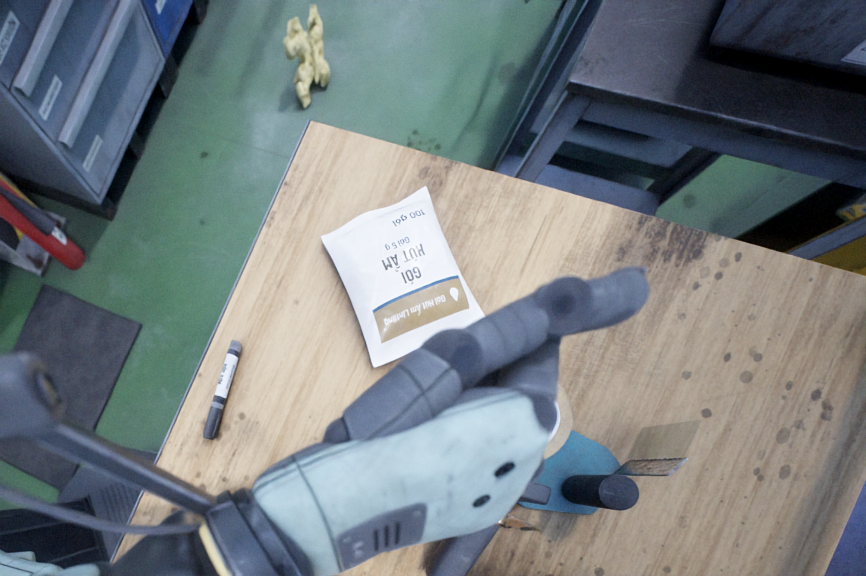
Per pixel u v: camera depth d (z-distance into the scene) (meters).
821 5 0.336
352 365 0.353
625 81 0.412
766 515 0.296
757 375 0.304
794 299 0.304
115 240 1.356
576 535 0.315
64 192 1.297
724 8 0.381
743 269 0.311
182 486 0.106
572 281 0.101
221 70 1.343
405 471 0.101
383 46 1.260
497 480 0.108
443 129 1.209
